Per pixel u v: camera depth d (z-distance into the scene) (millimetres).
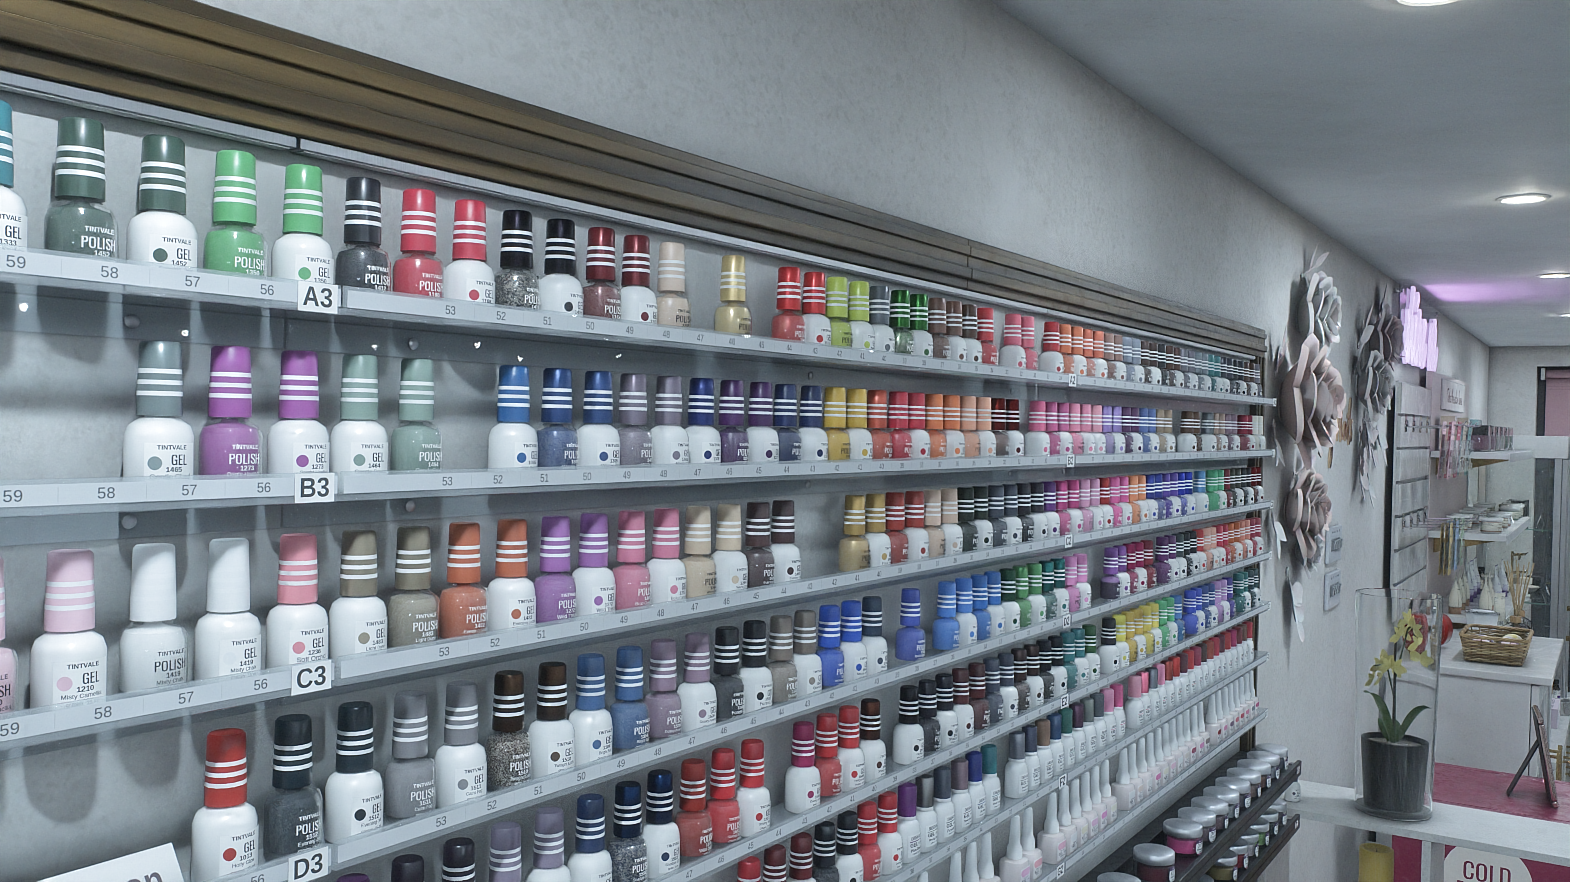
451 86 718
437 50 737
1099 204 1659
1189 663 1935
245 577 599
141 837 592
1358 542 3357
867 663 1107
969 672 1300
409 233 680
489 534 769
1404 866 3054
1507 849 2178
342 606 650
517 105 761
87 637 536
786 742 1051
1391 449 3791
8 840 543
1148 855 1676
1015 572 1361
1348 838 3344
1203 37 1475
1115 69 1614
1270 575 2523
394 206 704
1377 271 3500
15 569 543
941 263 1223
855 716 1084
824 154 1092
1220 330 2086
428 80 704
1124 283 1749
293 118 634
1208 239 2091
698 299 936
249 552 635
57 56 538
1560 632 5066
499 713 747
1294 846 2778
